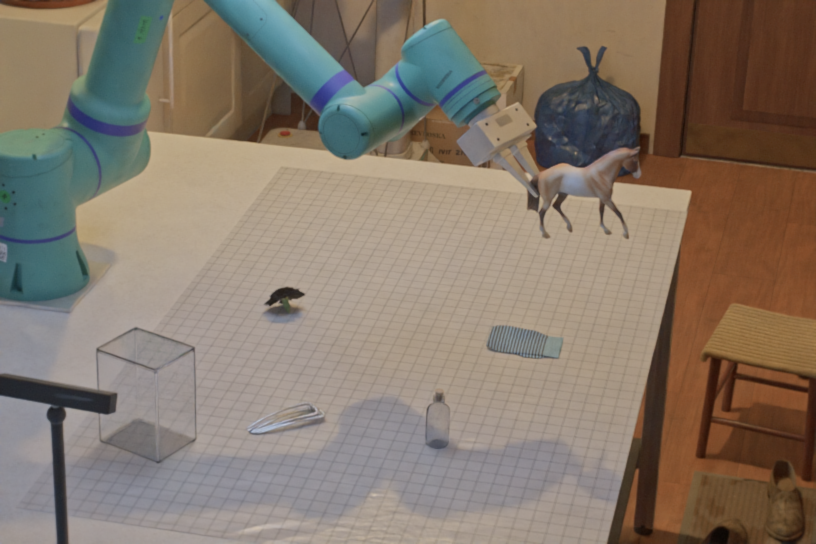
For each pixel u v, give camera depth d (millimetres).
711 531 4540
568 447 3279
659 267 3954
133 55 3674
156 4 3619
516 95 6816
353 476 3171
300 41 3338
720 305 5818
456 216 4159
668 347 4438
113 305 3716
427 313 3727
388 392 3435
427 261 3944
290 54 3331
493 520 3063
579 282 3877
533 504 3111
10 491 3096
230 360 3525
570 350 3605
